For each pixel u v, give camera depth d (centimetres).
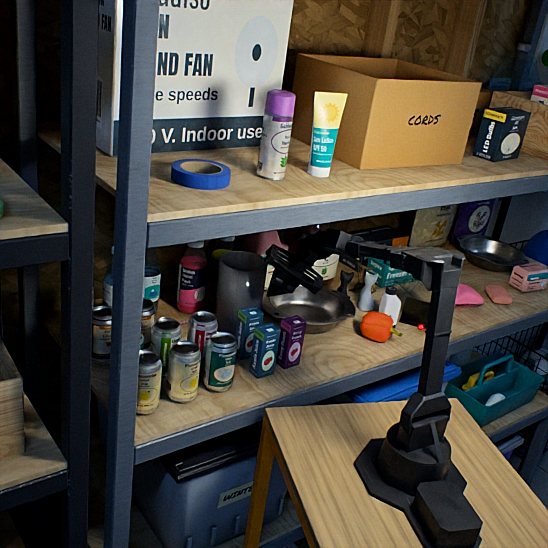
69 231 101.1
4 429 116.4
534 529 121.6
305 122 164.2
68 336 108.9
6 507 115.6
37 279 158.7
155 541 164.4
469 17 223.6
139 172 103.7
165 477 149.8
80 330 109.4
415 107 151.4
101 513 170.0
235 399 143.9
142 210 106.9
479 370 248.7
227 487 155.1
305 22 192.9
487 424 227.8
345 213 135.6
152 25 95.1
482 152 176.5
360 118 147.7
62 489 121.5
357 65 174.6
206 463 145.9
